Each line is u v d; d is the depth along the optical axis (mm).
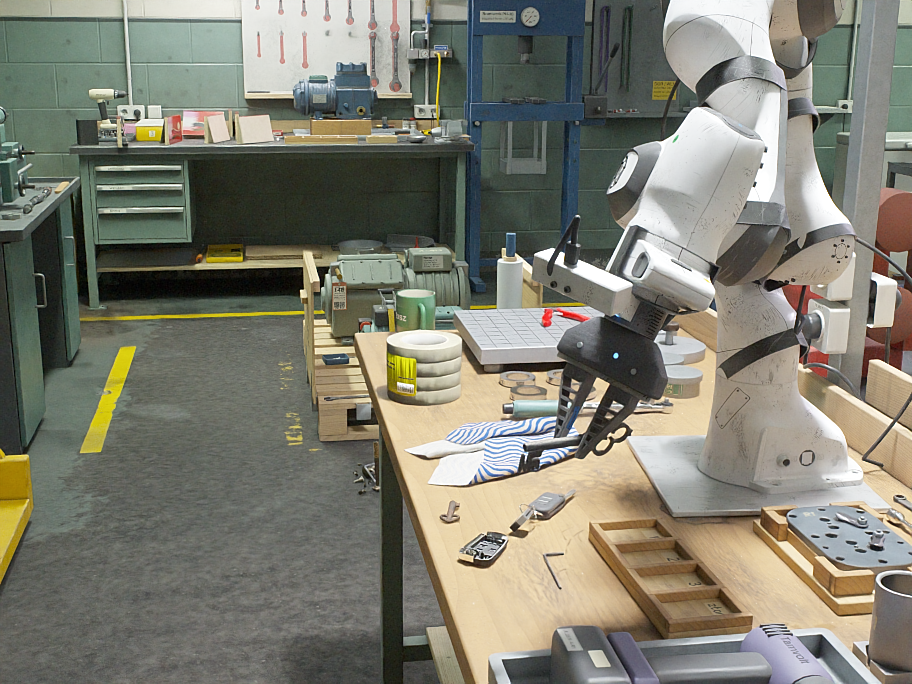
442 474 1666
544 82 7104
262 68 6799
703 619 1219
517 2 6568
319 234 7120
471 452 1760
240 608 3091
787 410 1600
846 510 1454
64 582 3227
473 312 2404
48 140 6727
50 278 5123
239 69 6797
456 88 7027
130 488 3882
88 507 3727
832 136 7492
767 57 1246
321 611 3079
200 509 3719
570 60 6843
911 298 2015
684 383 2010
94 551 3417
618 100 7188
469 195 6952
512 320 2342
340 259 5212
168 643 2914
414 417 1914
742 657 1084
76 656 2851
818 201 1493
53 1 6542
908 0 7342
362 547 3458
